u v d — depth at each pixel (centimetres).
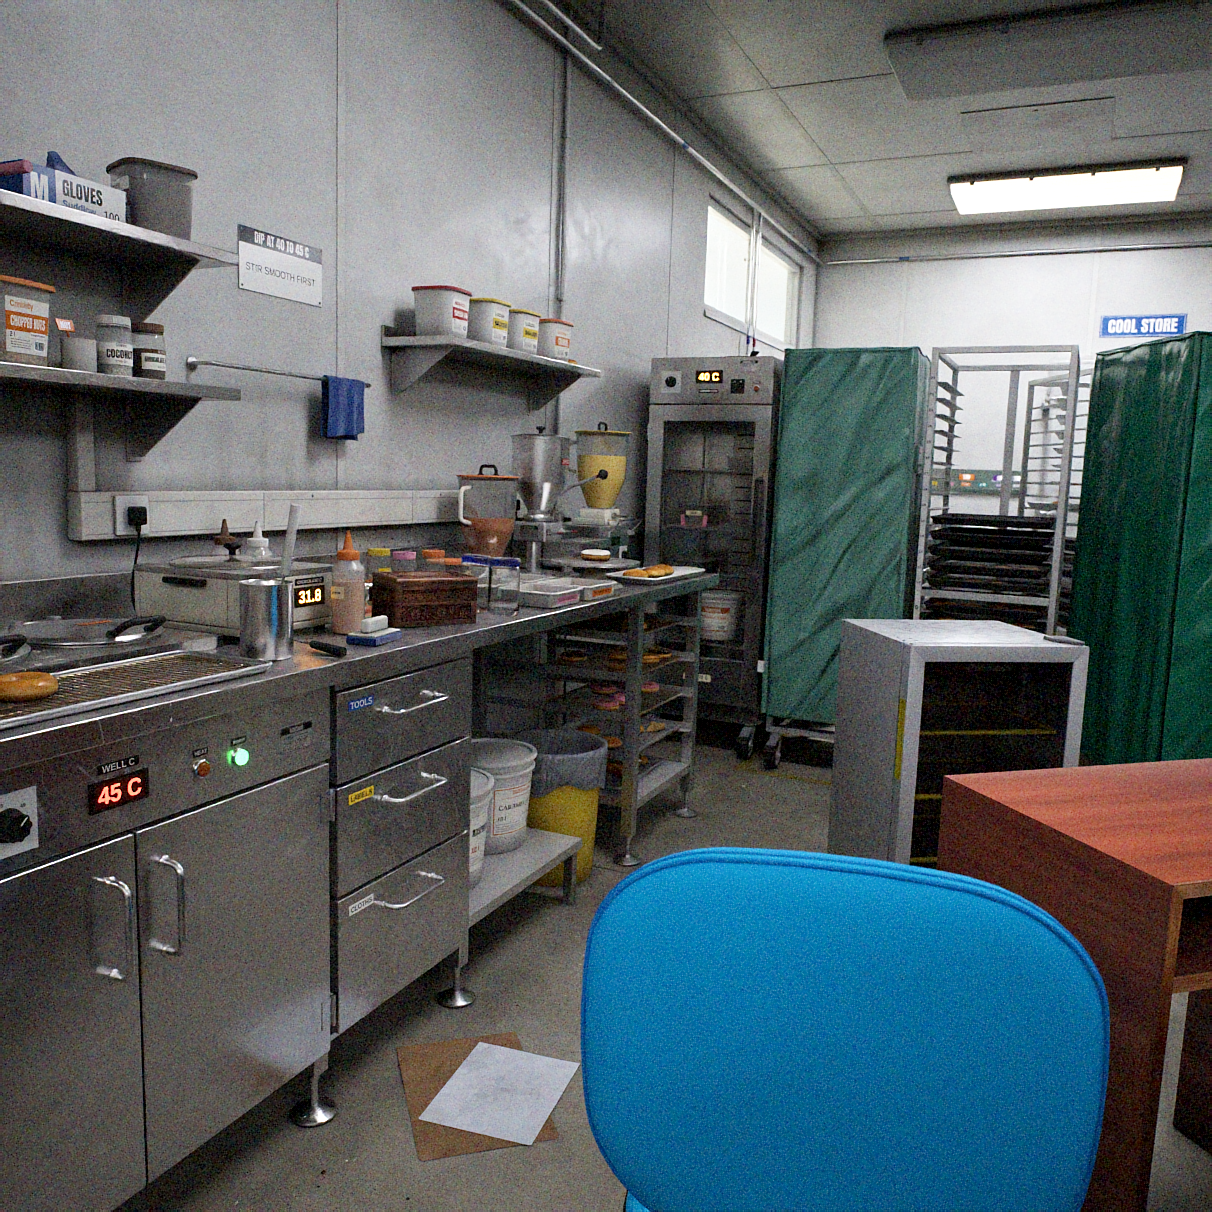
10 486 200.1
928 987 81.8
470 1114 199.4
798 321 718.9
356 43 279.2
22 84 195.0
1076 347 379.7
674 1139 94.6
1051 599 392.5
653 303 479.3
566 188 389.1
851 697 287.2
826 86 458.8
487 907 250.2
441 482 334.5
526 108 362.2
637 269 459.7
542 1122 197.5
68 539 212.7
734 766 448.0
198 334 238.9
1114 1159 138.6
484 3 332.9
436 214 319.3
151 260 212.5
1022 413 696.7
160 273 215.9
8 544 200.8
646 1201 99.4
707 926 85.2
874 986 83.1
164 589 203.5
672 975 88.2
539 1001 243.6
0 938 130.7
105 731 138.8
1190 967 135.0
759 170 588.2
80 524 210.2
